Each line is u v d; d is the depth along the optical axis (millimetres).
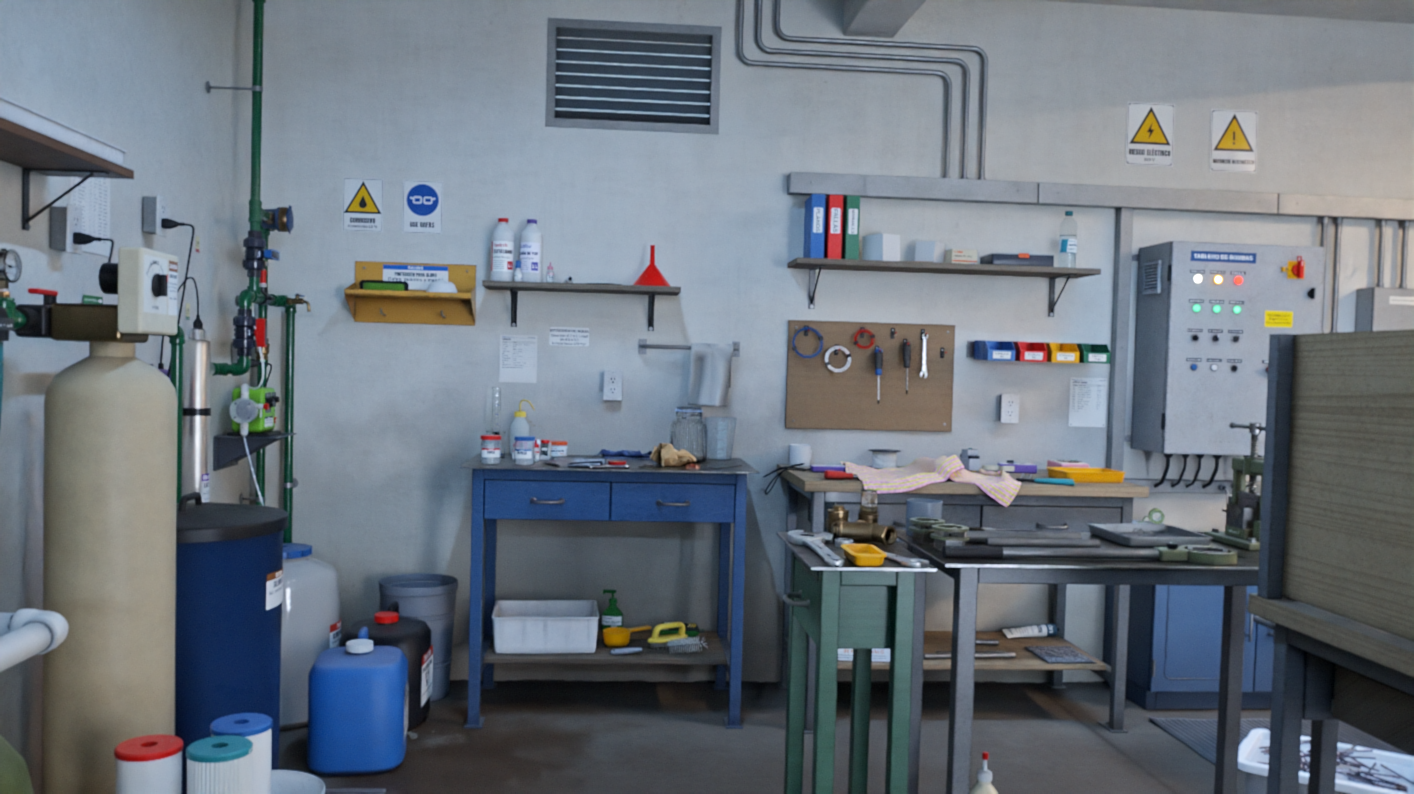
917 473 3984
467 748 3494
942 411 4322
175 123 3344
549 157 4178
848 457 4317
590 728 3720
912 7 3895
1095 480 3864
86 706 2283
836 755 3525
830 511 2532
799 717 2532
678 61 4229
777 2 4188
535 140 4172
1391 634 1694
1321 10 4319
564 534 4237
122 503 2293
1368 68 4433
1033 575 2205
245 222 4010
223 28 3730
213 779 1975
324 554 4165
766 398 4281
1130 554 2256
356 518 4170
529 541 4227
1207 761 3554
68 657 2280
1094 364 4384
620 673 4275
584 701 4014
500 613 4074
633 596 4267
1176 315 4120
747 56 4226
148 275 2321
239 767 2001
